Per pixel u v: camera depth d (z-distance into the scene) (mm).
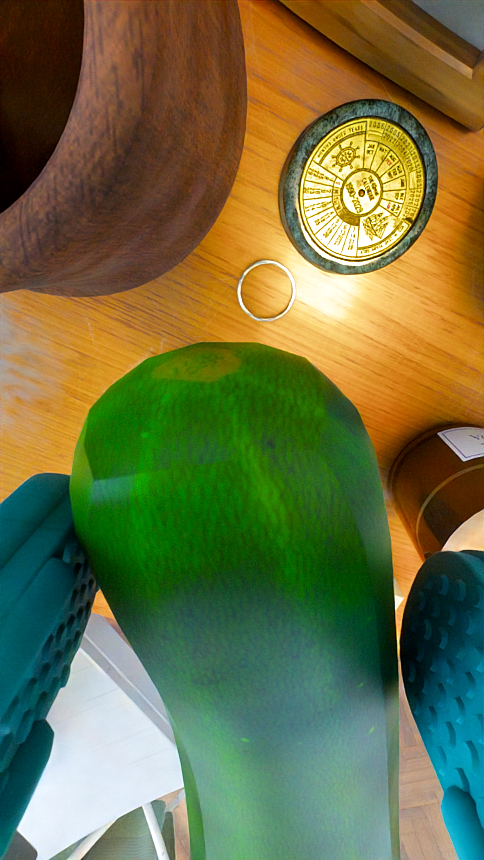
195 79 99
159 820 1173
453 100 208
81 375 270
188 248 169
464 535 209
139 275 166
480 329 265
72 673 462
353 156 215
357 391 278
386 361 271
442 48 192
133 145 75
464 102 207
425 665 73
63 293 171
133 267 152
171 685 57
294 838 75
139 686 506
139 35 68
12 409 277
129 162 77
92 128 72
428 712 68
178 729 69
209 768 72
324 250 231
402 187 220
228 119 134
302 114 222
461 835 56
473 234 245
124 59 68
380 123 211
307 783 68
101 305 254
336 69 215
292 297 252
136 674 510
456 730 63
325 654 51
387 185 220
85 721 490
